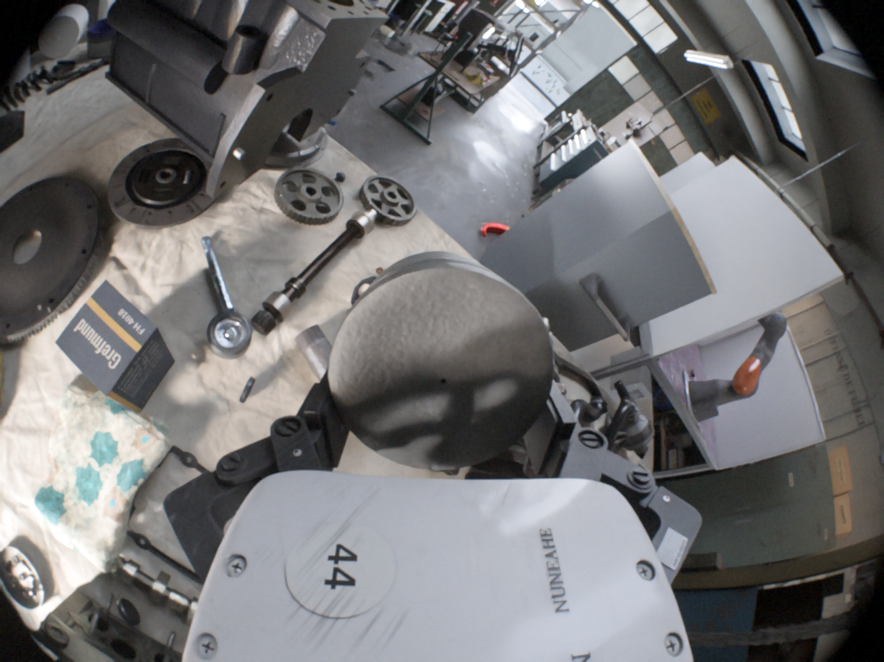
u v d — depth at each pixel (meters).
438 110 2.421
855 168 1.015
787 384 1.570
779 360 1.722
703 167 2.051
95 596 0.133
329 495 0.063
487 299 0.096
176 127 0.304
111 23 0.123
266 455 0.085
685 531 0.065
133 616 0.147
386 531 0.055
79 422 0.193
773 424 1.546
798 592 0.374
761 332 1.993
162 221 0.328
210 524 0.061
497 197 2.619
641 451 0.857
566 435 0.101
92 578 0.143
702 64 3.099
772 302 0.811
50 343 0.198
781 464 1.557
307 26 0.222
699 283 0.827
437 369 0.107
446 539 0.054
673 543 0.062
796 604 0.348
